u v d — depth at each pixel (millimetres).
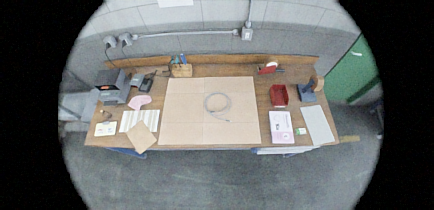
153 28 925
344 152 1754
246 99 1069
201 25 925
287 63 1220
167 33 956
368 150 1747
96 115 1037
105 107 1066
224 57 1160
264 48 1112
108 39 913
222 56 1150
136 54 1134
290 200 1545
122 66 1210
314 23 882
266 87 1129
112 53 1098
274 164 1718
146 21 871
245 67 1213
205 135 958
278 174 1669
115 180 1632
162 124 997
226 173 1682
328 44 1038
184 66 1130
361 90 1761
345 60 1292
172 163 1729
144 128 985
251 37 1018
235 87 1114
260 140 943
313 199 1538
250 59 1183
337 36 956
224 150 1792
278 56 1147
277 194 1577
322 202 1517
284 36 1000
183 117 1015
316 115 1025
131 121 1012
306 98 1063
